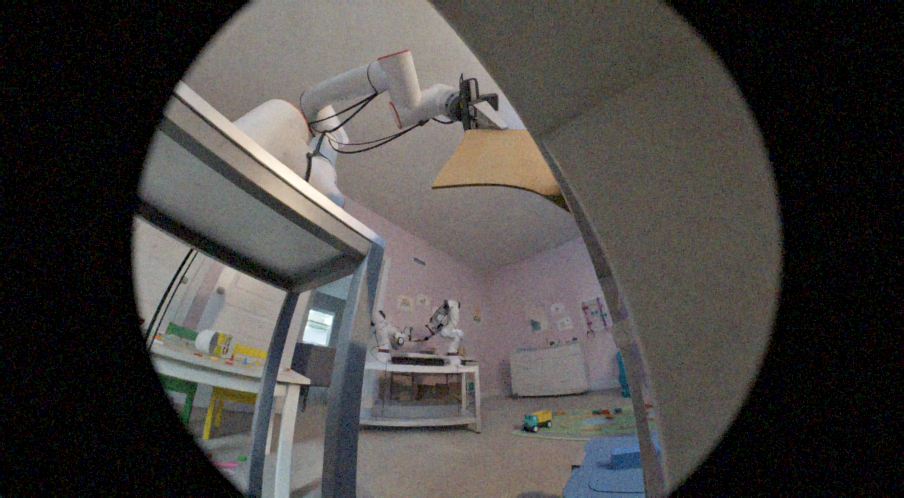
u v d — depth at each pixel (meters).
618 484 0.213
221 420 0.656
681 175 0.057
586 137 0.101
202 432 0.454
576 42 0.074
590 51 0.076
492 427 1.455
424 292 3.189
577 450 0.785
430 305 3.175
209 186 0.142
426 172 2.415
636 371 0.241
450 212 3.049
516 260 4.355
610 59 0.077
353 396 0.155
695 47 0.054
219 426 0.585
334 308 6.237
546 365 2.693
